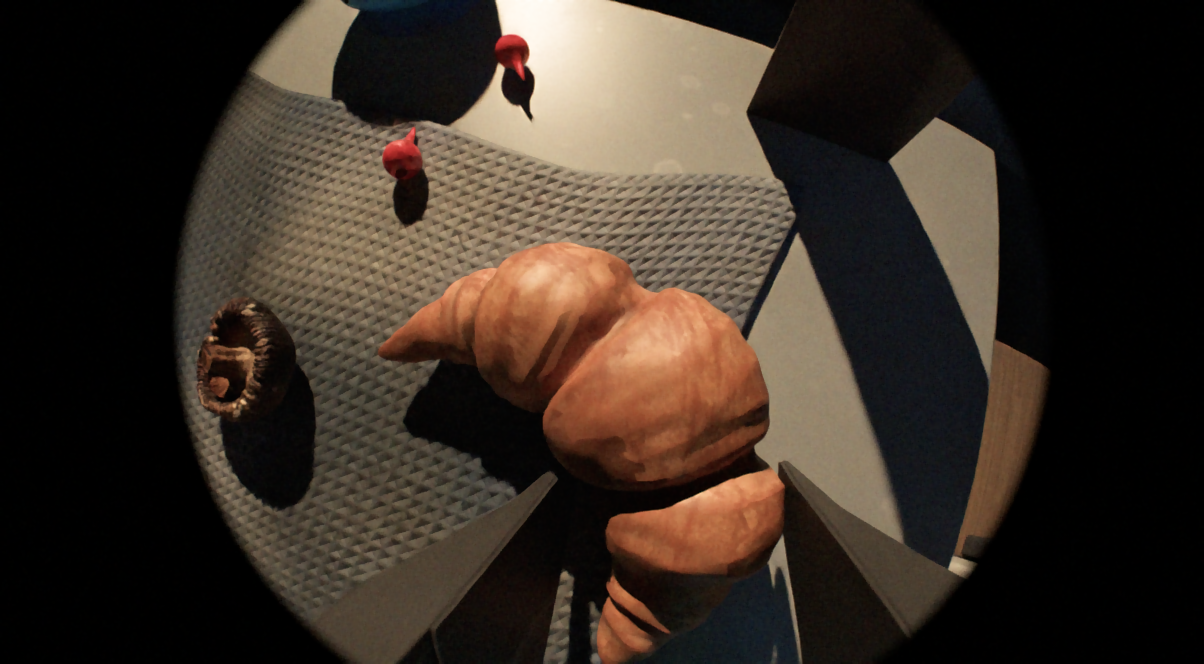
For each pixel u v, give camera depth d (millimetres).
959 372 143
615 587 99
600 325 96
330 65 171
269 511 123
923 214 158
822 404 139
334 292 142
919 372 142
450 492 127
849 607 61
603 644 99
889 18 104
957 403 140
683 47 175
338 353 137
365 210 150
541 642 86
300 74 170
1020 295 1116
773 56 136
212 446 126
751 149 163
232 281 142
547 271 97
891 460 134
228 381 121
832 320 146
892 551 62
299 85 168
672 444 83
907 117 137
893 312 148
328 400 133
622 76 170
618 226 150
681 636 120
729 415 86
